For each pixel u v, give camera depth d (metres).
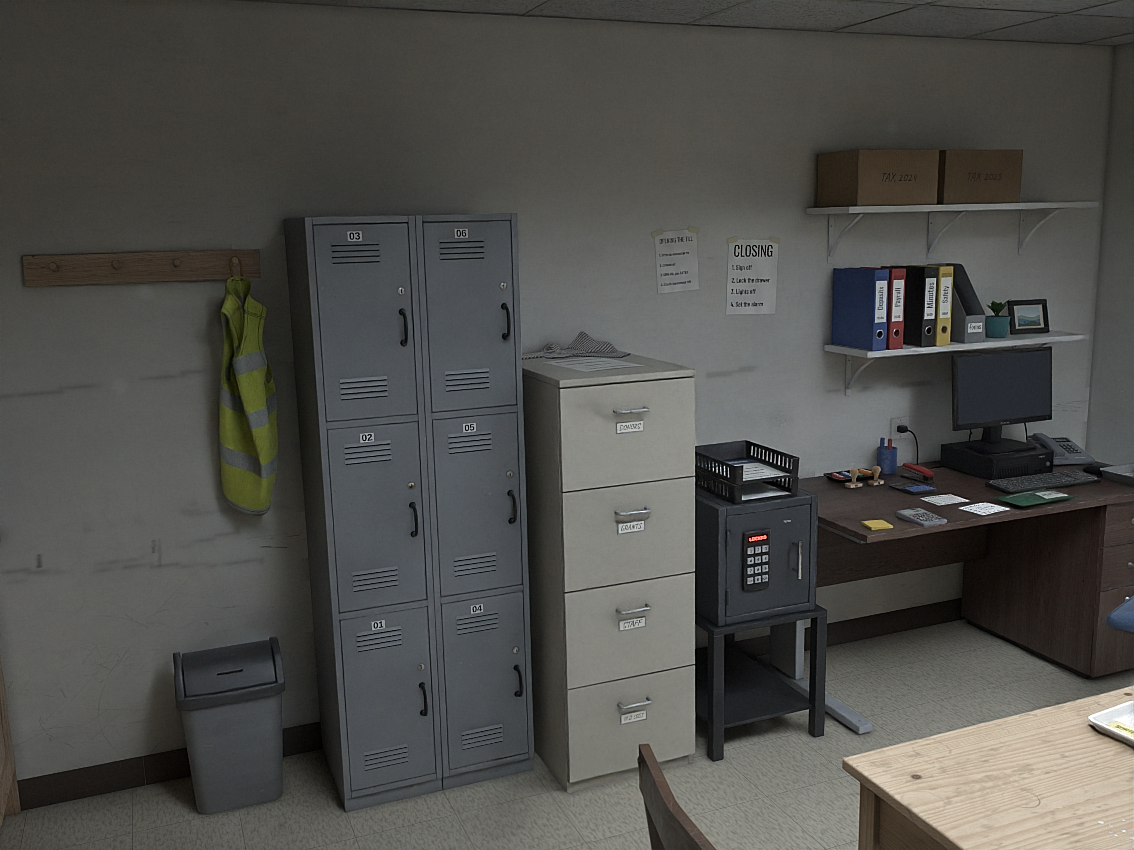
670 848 1.598
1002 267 4.412
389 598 3.159
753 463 3.651
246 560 3.429
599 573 3.201
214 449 3.332
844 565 4.157
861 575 4.198
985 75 4.213
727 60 3.776
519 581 3.313
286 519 3.456
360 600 3.126
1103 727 2.083
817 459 4.220
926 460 4.433
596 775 3.319
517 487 3.256
